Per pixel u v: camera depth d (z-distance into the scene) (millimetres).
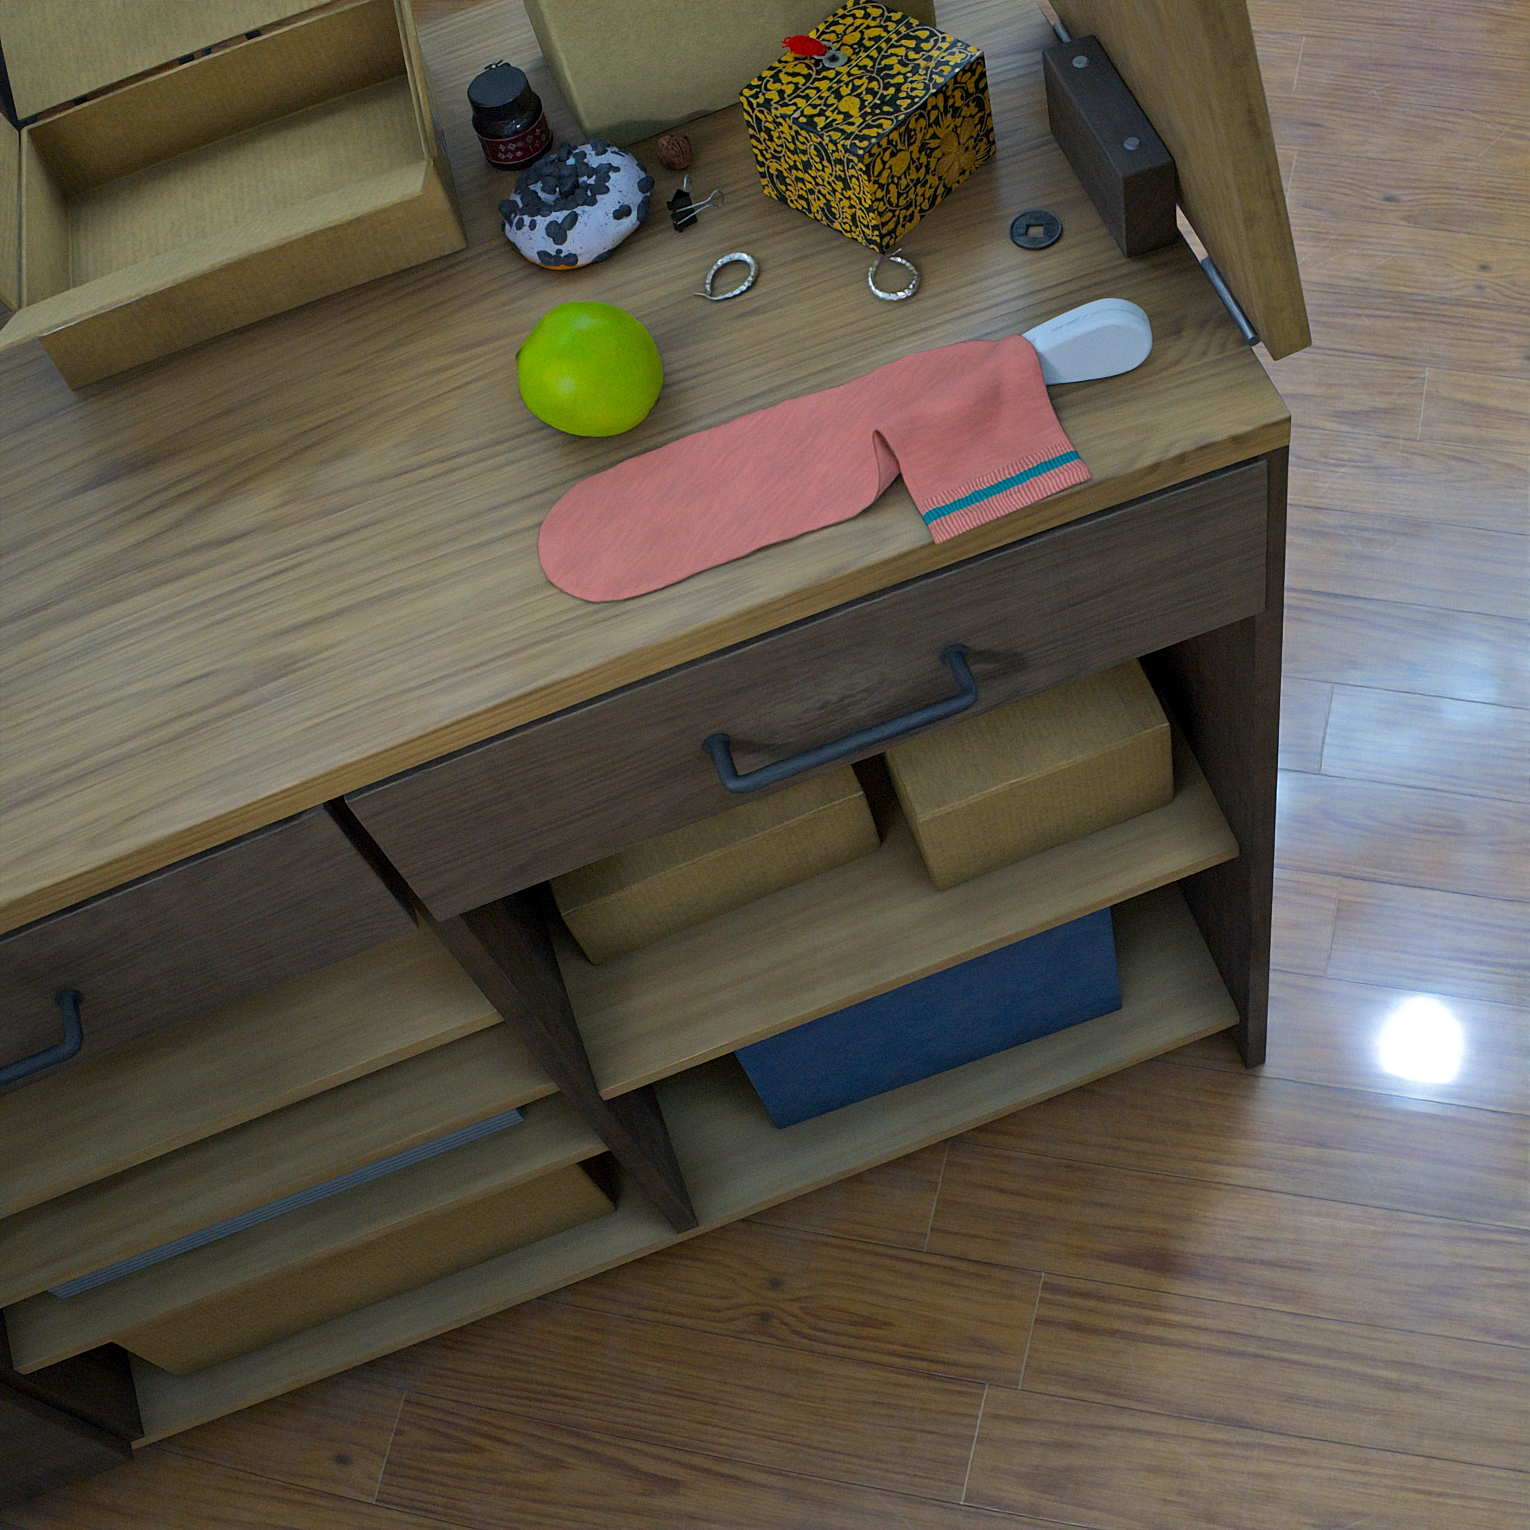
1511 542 1979
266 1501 1650
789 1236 1724
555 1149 1450
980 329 1025
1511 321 2102
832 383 1016
